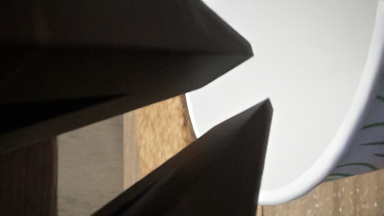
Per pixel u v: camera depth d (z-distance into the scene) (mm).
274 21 169
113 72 50
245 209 55
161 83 63
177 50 53
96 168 467
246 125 62
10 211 425
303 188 109
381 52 92
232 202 53
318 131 161
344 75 179
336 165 103
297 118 162
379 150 115
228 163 55
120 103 64
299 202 270
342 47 180
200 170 51
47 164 444
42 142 443
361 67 183
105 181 470
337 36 180
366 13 184
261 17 167
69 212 451
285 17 171
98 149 469
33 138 62
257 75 164
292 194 111
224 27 65
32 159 438
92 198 463
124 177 471
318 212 257
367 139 107
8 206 424
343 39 181
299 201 270
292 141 154
